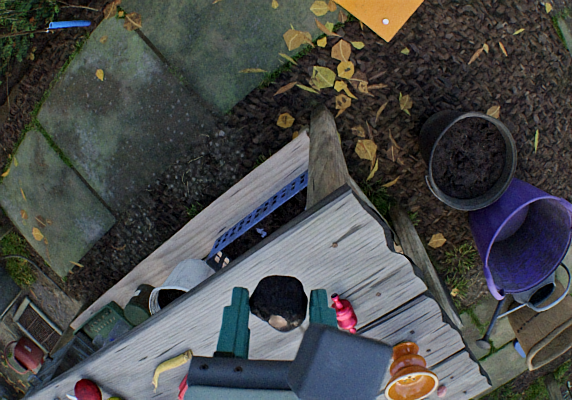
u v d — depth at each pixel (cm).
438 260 138.8
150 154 128.2
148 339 54.1
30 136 128.0
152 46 111.6
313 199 52.7
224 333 20.8
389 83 112.2
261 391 15.8
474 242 134.3
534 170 119.3
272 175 102.9
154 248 145.8
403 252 105.3
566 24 91.9
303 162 100.6
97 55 113.0
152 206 137.4
